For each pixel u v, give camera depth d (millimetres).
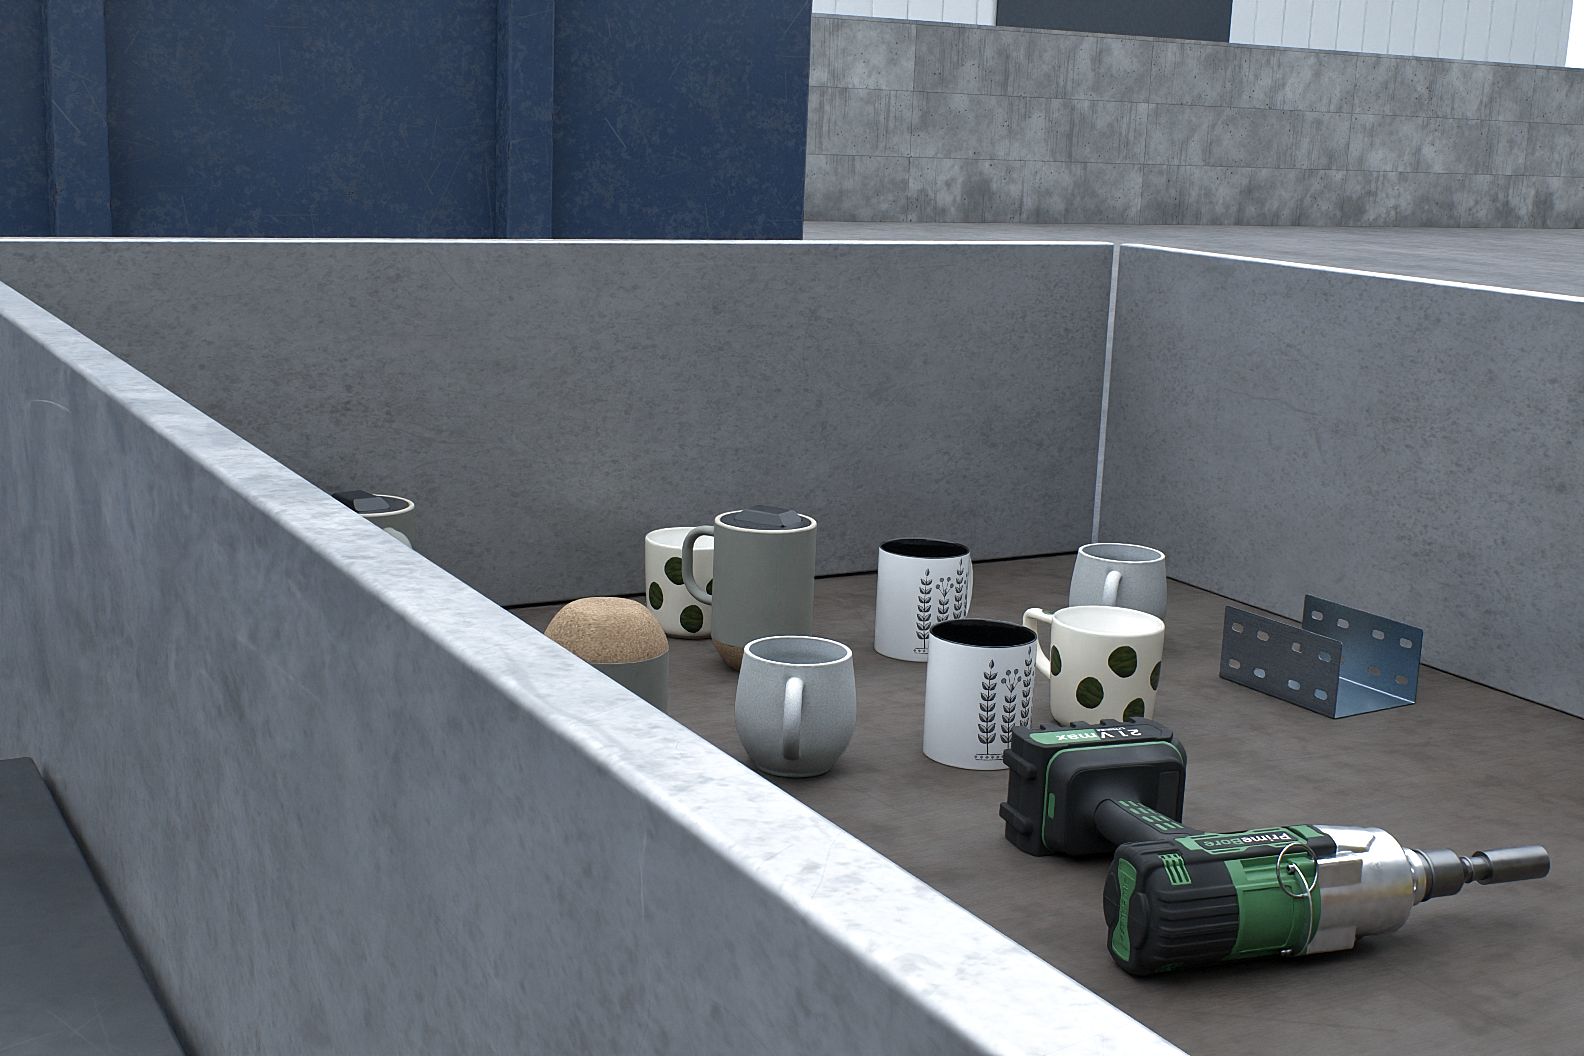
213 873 682
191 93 2900
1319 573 1868
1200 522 2012
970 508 2073
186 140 2910
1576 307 1592
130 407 759
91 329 1584
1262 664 1651
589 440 1830
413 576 505
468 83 3111
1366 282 1790
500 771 421
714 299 1867
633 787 360
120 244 1582
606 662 1269
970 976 282
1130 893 1080
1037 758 1252
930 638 1440
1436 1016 1057
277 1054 617
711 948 335
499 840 424
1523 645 1662
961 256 2001
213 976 694
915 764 1434
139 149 2879
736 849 328
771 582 1610
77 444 868
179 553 695
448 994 463
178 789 725
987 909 1176
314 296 1671
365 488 1729
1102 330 2115
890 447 2005
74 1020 738
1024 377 2074
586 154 3237
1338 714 1598
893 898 309
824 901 307
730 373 1892
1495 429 1672
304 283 1664
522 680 418
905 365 1994
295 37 2960
